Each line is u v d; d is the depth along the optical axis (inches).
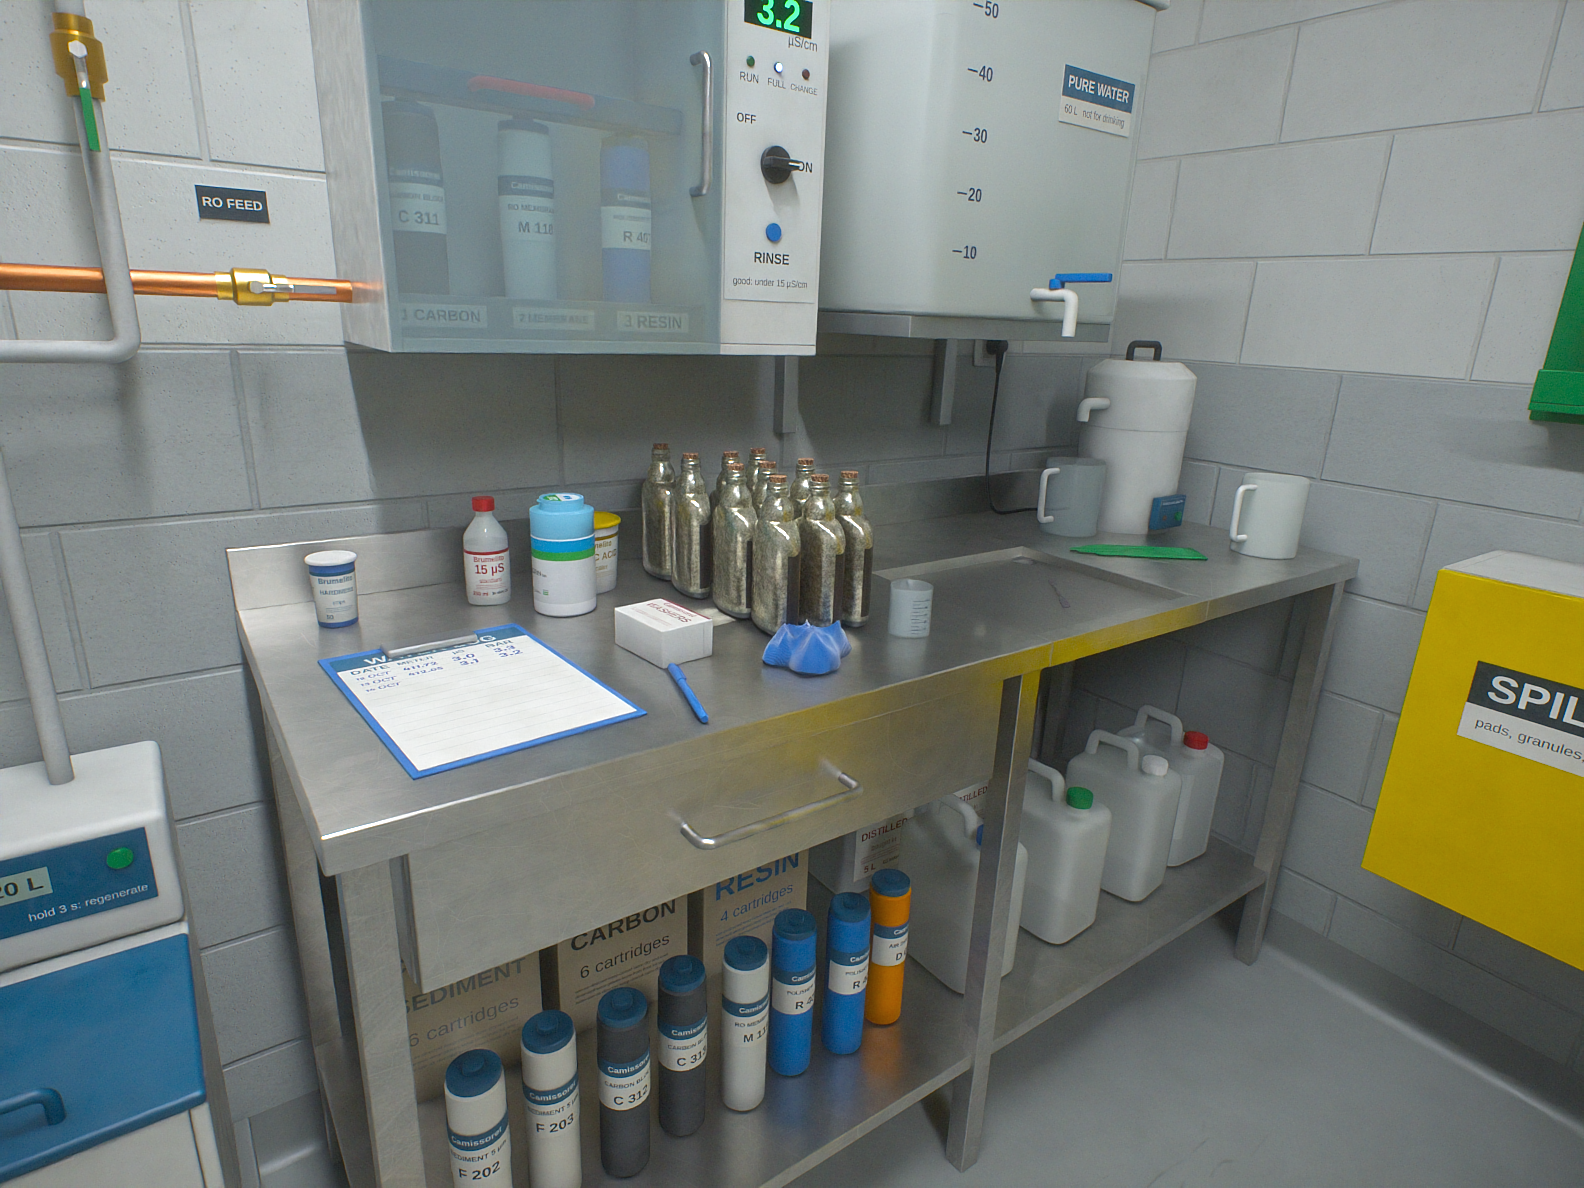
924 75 44.54
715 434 58.60
